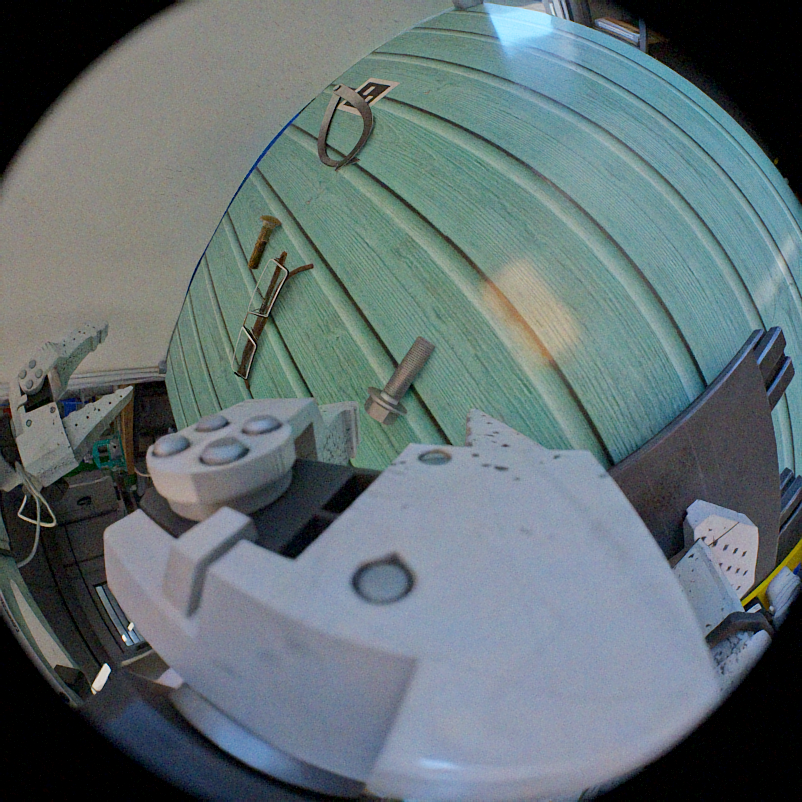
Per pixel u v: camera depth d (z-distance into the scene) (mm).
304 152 194
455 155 131
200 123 141
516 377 135
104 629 1031
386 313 168
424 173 143
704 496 59
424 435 164
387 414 150
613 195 90
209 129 156
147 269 258
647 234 85
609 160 84
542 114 95
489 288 136
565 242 112
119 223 166
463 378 149
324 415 83
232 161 217
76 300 179
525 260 124
